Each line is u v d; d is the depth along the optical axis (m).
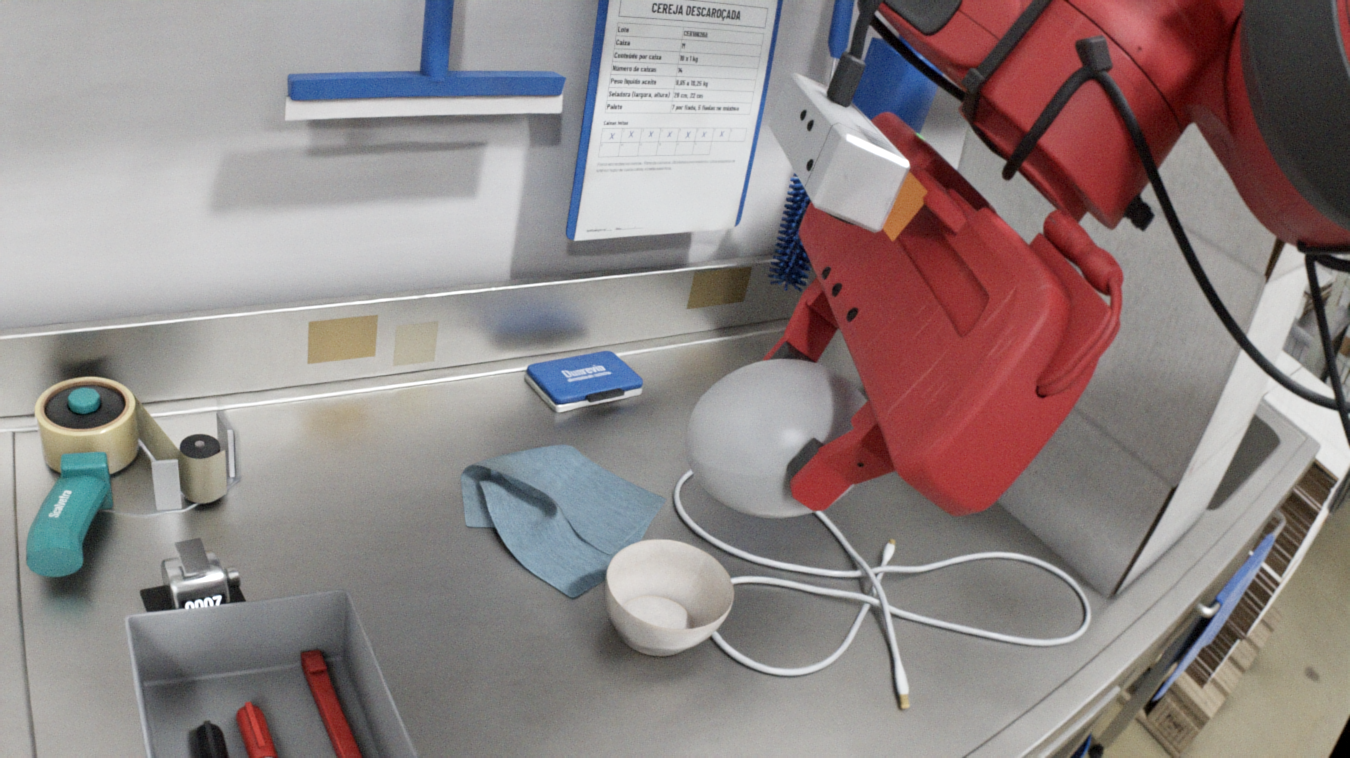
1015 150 0.252
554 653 0.650
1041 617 0.664
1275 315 0.577
